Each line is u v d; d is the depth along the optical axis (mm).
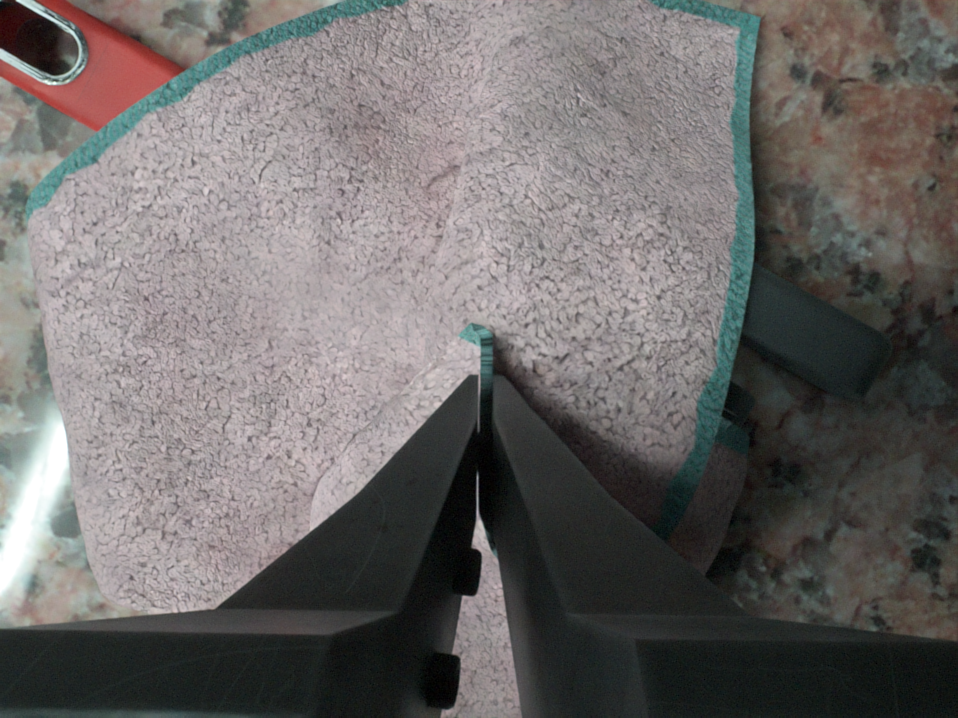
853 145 178
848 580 185
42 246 164
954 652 51
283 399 175
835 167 178
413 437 104
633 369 135
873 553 185
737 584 185
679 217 146
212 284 165
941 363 182
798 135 178
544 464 98
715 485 145
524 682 99
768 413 182
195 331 168
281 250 161
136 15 174
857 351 143
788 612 186
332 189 159
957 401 183
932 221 179
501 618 162
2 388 180
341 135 161
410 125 169
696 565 151
